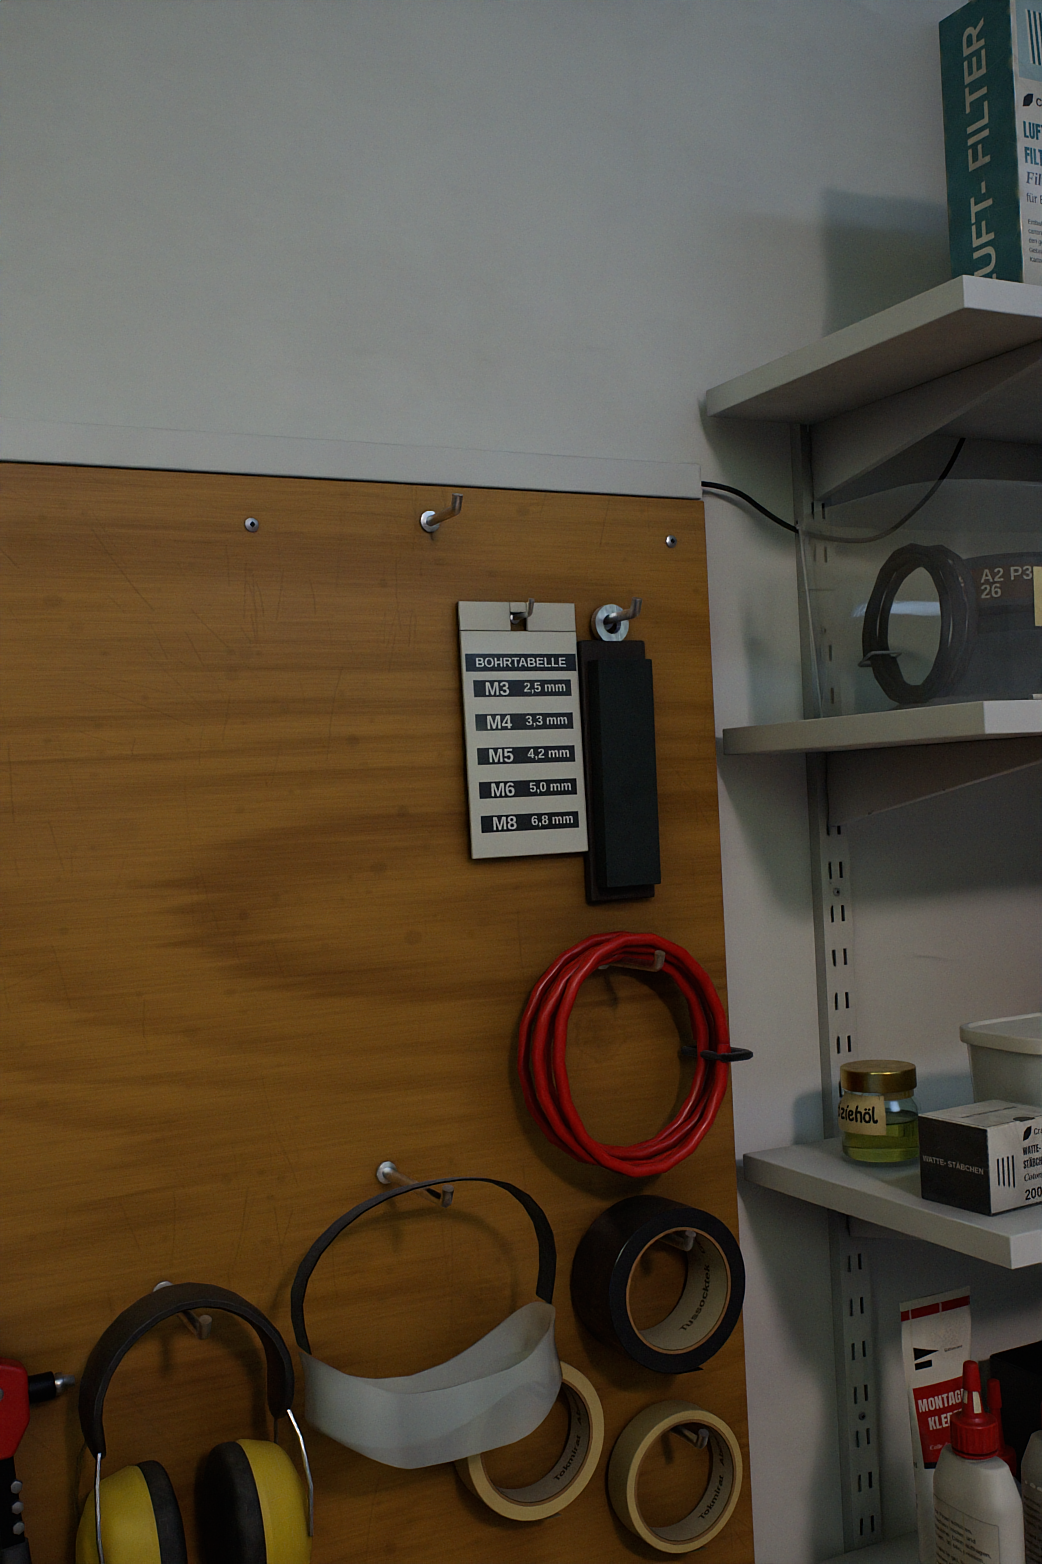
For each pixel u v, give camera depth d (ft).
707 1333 3.334
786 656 3.770
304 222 3.239
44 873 2.900
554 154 3.515
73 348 3.016
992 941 4.044
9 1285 2.851
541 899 3.373
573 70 3.544
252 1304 2.920
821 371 3.282
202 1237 3.016
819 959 3.770
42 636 2.911
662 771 3.523
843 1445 3.759
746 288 3.746
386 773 3.217
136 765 2.983
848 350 3.178
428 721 3.263
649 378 3.614
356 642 3.195
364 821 3.192
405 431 3.330
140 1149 2.967
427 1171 3.234
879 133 3.948
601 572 3.464
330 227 3.265
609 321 3.569
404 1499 3.190
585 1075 3.410
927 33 4.030
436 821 3.265
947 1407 3.401
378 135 3.320
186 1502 2.988
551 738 3.361
